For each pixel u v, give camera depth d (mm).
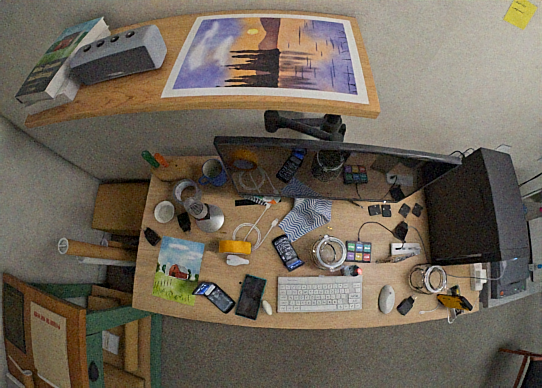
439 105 573
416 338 1340
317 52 324
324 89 298
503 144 680
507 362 1181
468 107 549
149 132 820
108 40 256
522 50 293
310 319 745
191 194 878
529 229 822
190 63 315
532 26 220
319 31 343
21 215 741
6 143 612
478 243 552
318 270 798
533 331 1240
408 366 1275
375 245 825
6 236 634
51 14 266
